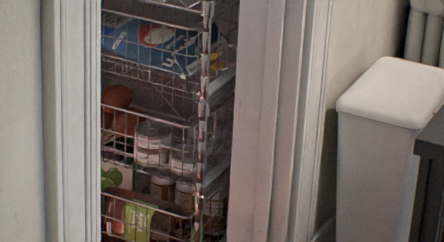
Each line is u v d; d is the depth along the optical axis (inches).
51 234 64.77
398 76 105.60
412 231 76.62
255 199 101.83
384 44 116.13
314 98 98.89
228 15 112.09
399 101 100.86
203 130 99.31
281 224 102.14
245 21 95.90
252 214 103.14
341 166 103.92
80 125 64.33
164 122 101.08
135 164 114.65
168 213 104.79
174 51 97.93
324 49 98.14
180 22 114.87
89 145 65.52
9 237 61.56
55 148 62.25
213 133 104.68
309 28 94.10
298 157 99.33
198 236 103.99
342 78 106.48
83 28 62.07
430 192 75.35
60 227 64.58
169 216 105.07
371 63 113.63
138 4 116.30
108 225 110.58
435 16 115.37
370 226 105.32
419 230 76.39
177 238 105.53
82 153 65.26
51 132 61.88
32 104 60.51
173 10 114.70
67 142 63.45
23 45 58.42
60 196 63.76
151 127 106.57
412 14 116.46
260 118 98.88
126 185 115.50
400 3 117.83
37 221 63.80
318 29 95.22
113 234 110.84
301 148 98.88
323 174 108.27
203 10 94.39
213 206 111.17
